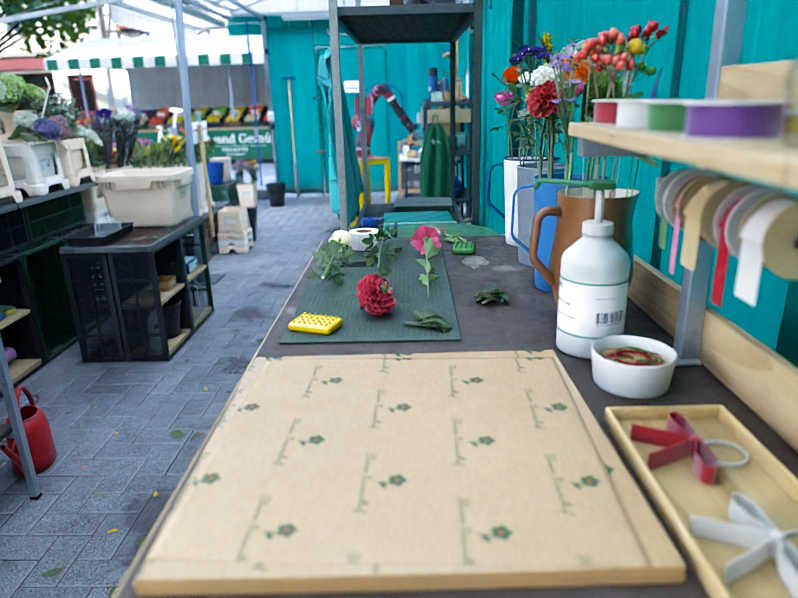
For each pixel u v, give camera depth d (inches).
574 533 21.91
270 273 190.37
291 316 46.82
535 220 41.40
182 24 167.06
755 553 20.44
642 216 72.31
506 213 66.58
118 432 100.16
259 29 314.16
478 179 93.53
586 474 25.27
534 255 42.11
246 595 20.46
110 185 133.69
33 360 125.59
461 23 107.17
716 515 23.40
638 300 46.87
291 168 334.98
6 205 114.44
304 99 322.46
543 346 40.09
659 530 21.95
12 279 121.31
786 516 23.21
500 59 170.25
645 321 43.97
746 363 31.75
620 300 36.74
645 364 33.39
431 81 196.97
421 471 25.77
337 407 31.33
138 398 111.90
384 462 26.50
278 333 43.48
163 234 129.71
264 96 605.19
